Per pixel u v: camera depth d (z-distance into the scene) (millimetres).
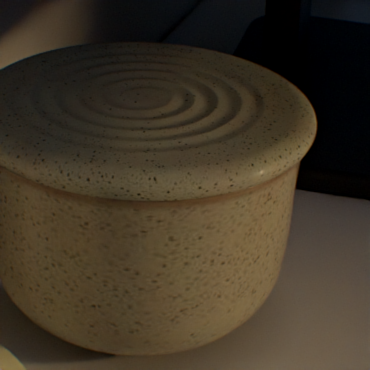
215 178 311
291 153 329
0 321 383
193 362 367
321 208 472
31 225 330
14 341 372
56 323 346
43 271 336
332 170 480
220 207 321
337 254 437
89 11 536
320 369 367
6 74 370
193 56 395
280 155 326
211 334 350
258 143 329
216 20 694
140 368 363
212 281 335
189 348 354
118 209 314
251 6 725
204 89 367
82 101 352
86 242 323
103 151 319
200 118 344
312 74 584
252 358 371
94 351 370
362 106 547
